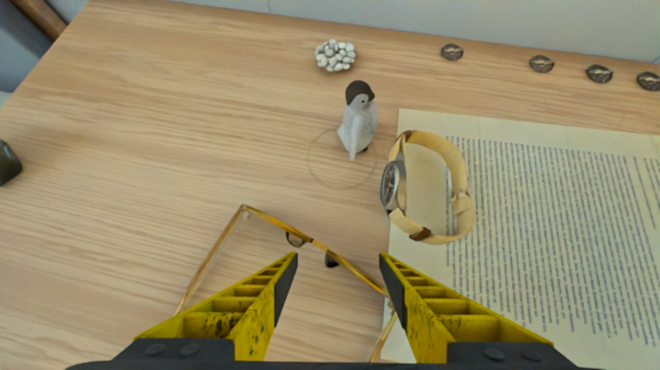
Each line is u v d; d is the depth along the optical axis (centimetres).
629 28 26.1
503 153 24.8
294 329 20.0
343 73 29.0
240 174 24.8
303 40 31.0
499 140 25.4
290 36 31.3
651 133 25.3
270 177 24.6
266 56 30.2
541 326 19.6
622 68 28.3
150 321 20.4
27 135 27.1
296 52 30.3
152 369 5.5
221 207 23.7
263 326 10.9
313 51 30.3
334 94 28.0
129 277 21.7
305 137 26.1
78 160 25.8
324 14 31.5
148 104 28.1
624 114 26.2
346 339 19.6
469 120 26.3
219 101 28.0
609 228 22.1
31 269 22.1
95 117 27.7
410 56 29.7
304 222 23.0
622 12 25.1
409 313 11.7
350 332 19.8
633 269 20.8
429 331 9.2
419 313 10.3
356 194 23.8
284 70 29.4
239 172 24.9
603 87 27.4
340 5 30.2
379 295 20.7
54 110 28.2
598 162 24.3
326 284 21.1
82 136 26.8
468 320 9.2
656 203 22.7
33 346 20.0
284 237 22.5
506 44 30.0
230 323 9.4
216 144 26.1
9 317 20.8
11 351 19.9
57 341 20.1
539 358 6.9
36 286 21.6
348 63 28.3
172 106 27.9
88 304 21.0
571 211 22.7
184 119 27.3
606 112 26.3
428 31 30.7
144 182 24.8
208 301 10.6
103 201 24.2
